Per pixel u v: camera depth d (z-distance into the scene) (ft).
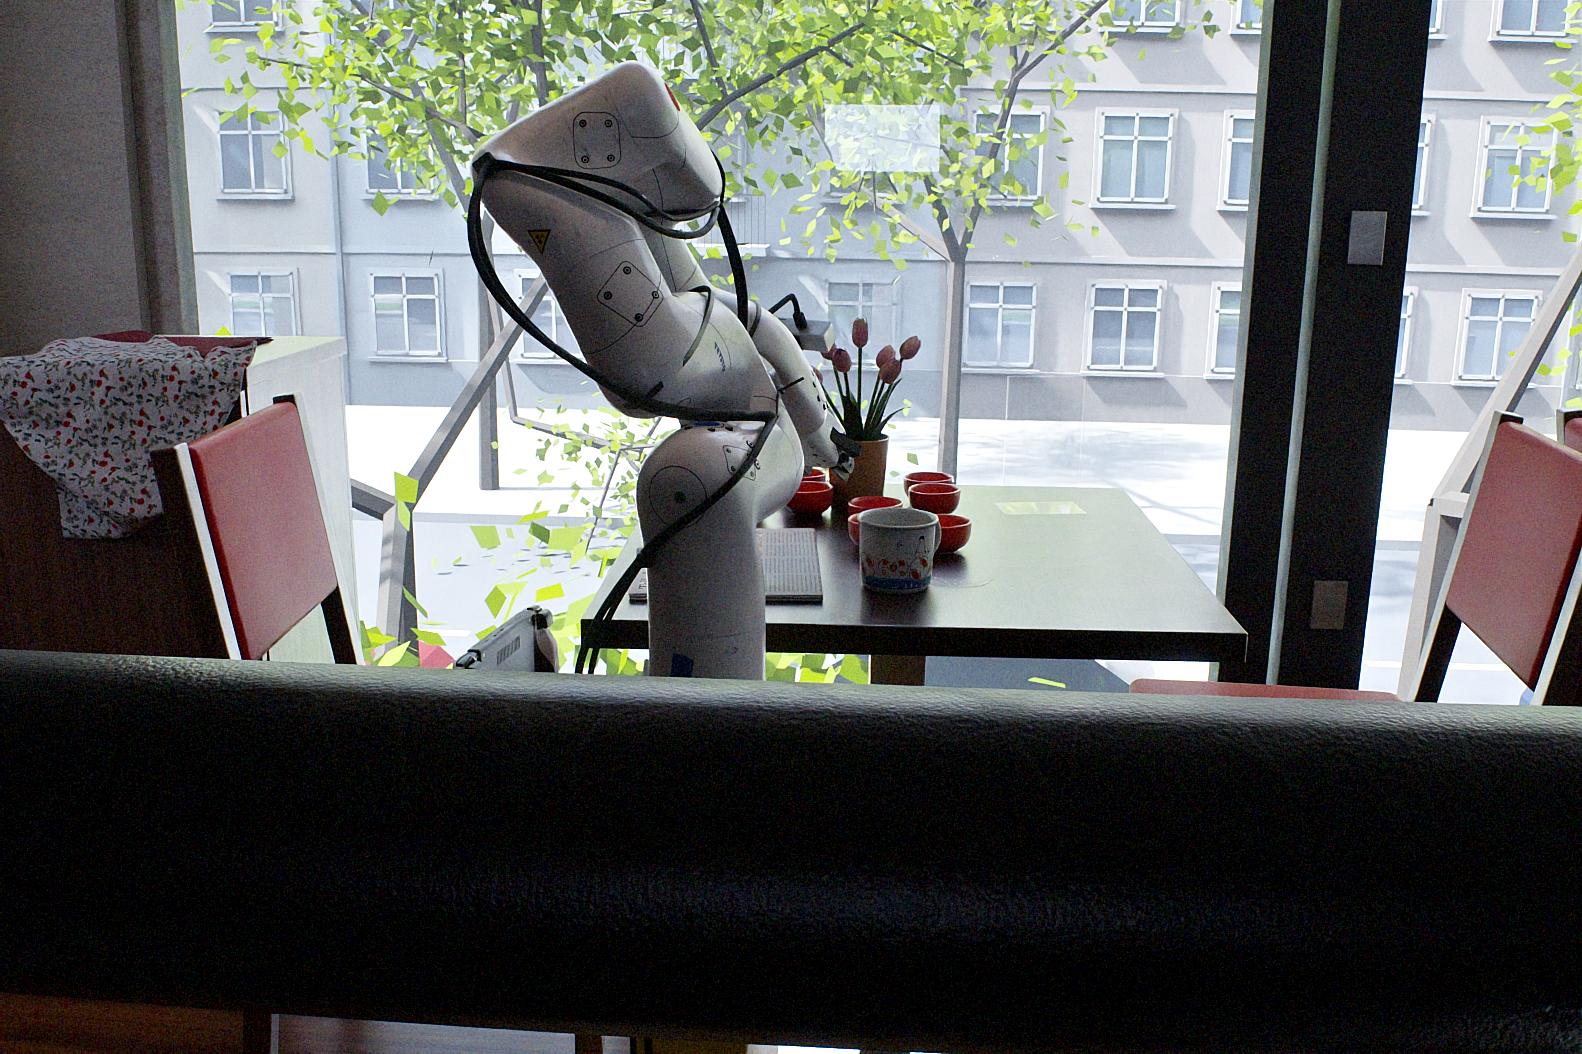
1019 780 0.485
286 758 0.501
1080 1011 0.479
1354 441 8.047
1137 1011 0.477
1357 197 7.718
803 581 5.119
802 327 5.040
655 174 3.986
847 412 6.098
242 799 0.495
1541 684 5.189
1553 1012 0.465
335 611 6.461
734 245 4.072
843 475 5.424
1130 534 5.938
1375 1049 0.481
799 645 4.735
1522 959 0.460
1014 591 5.111
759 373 3.868
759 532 5.811
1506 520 5.787
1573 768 0.482
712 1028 0.504
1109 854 0.472
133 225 8.176
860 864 0.475
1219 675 8.447
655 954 0.481
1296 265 7.833
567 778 0.493
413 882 0.485
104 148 8.064
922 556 5.026
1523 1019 0.467
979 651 4.715
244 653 5.334
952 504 6.134
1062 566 5.443
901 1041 0.502
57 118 8.041
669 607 3.613
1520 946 0.460
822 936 0.476
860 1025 0.491
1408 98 7.571
